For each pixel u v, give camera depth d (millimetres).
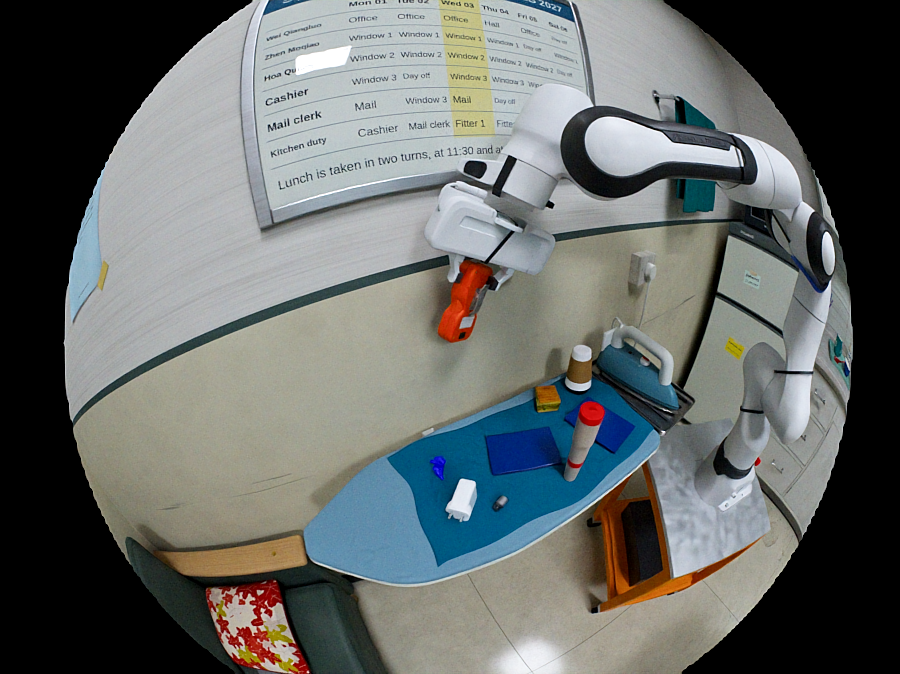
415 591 925
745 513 411
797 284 254
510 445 570
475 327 602
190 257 306
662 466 625
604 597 788
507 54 341
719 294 1051
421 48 295
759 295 814
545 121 287
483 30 302
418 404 633
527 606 831
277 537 648
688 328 1188
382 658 648
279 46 202
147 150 171
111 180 129
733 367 1032
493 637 732
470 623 795
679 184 615
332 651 431
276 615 450
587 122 212
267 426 493
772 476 772
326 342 478
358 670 391
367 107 321
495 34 312
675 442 675
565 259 623
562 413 632
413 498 497
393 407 607
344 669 382
